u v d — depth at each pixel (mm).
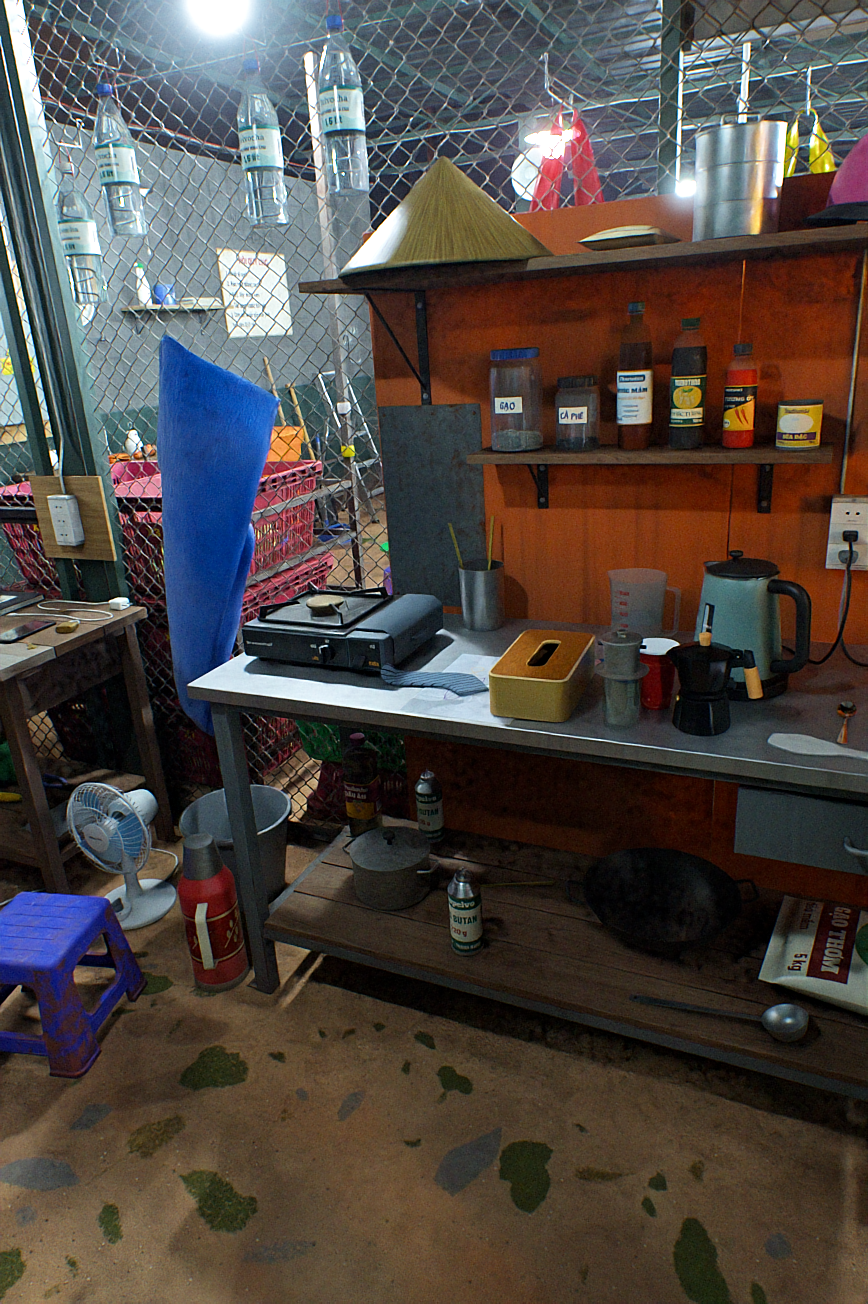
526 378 1716
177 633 2266
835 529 1650
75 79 4638
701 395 1612
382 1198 1502
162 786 2602
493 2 5018
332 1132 1634
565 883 1820
